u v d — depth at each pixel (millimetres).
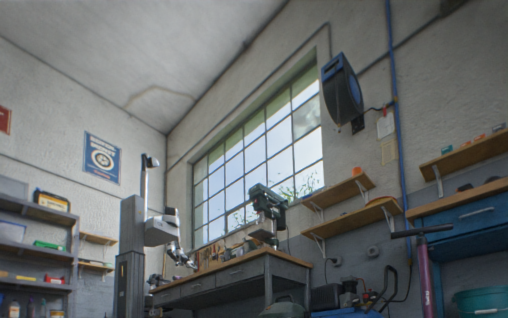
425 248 1038
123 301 1911
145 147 4217
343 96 1882
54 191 3273
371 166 2098
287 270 2142
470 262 1636
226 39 3144
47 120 3283
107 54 3253
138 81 3592
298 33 2697
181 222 4008
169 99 3866
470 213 1222
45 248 2852
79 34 3038
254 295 2693
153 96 3811
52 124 3318
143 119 4181
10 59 3074
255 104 3136
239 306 3019
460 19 1758
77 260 3060
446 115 1777
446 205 1287
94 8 2815
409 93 1943
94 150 3651
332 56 2405
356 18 2271
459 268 1671
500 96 1595
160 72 3487
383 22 2108
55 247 2980
